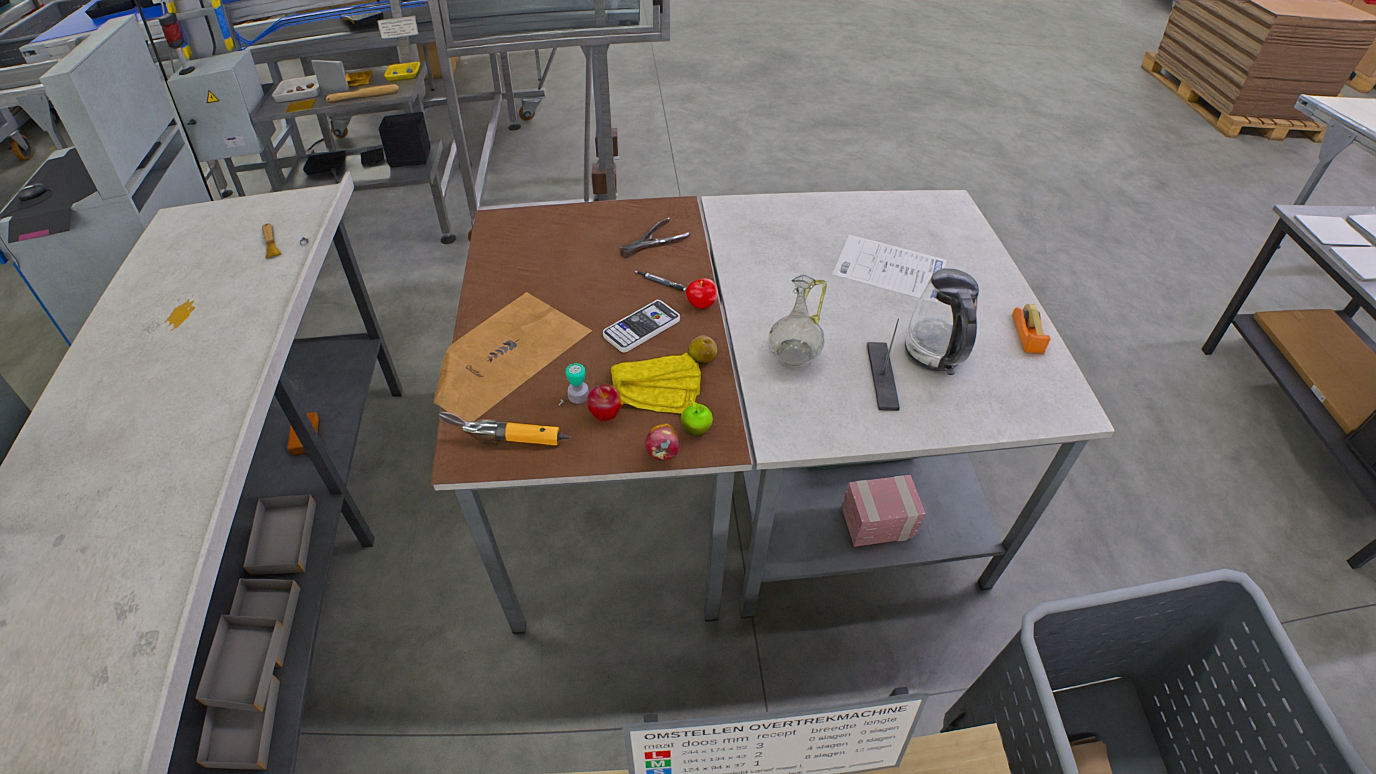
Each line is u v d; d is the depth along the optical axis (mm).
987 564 2354
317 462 2101
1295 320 2792
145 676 1182
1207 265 3465
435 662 2173
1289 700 1277
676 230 2207
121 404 1654
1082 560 2340
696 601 2309
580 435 1681
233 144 2780
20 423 1682
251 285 1955
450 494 2604
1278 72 4211
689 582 2355
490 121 4097
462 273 3458
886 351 1829
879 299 1982
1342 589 2171
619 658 2183
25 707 1124
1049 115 4584
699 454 1638
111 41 2099
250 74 2697
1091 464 2615
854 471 2330
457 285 3398
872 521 2045
